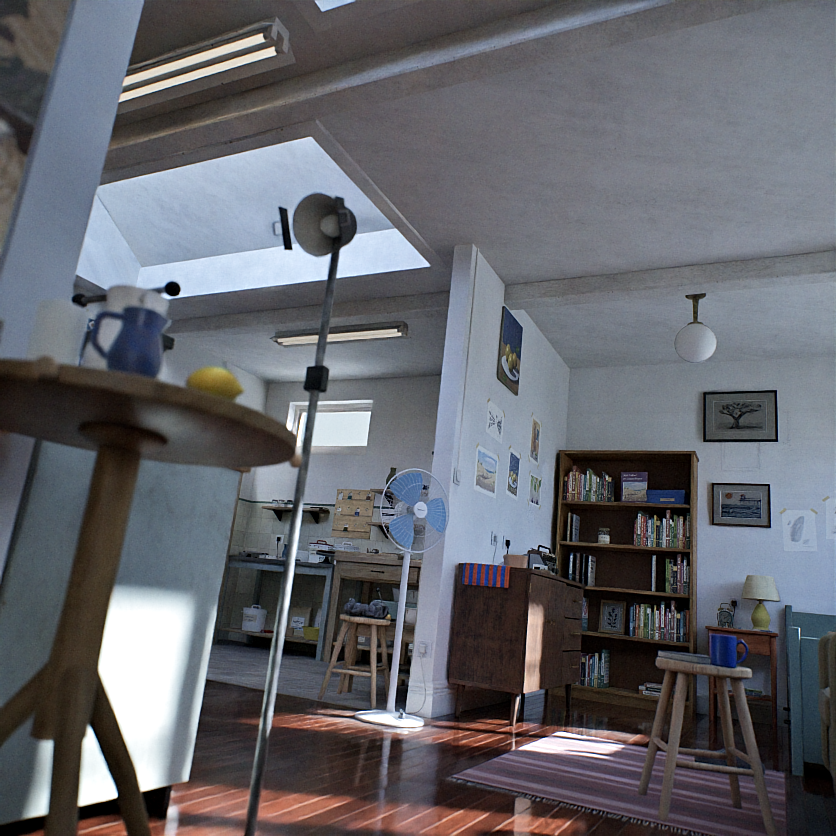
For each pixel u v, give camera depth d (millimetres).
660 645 5303
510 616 3721
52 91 1446
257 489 7385
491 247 4307
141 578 1640
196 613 1792
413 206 3952
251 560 6430
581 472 5844
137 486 1635
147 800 1708
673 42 2658
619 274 4439
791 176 3348
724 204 3623
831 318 4751
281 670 4914
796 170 3302
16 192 929
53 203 1442
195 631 1788
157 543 1684
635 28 2452
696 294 4582
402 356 6404
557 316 5192
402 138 3381
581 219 3900
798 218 3673
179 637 1740
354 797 2026
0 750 1336
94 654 1090
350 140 3438
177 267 5675
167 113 3363
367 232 4991
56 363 895
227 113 3168
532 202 3789
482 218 3998
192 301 5660
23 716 1064
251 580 7095
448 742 2989
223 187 5105
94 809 1688
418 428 6750
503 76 2919
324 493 7011
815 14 2474
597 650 5485
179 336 6116
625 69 2812
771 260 4058
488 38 2625
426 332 5774
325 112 3054
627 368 6026
